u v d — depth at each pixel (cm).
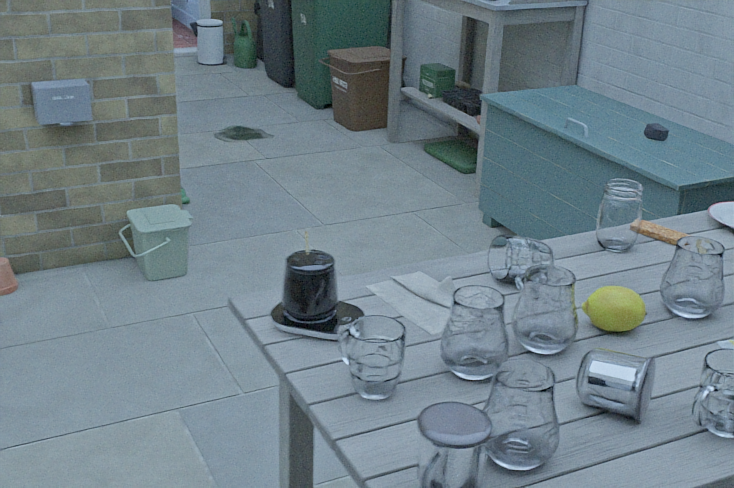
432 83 456.4
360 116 492.5
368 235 368.7
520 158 353.0
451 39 498.2
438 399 130.2
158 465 232.3
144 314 303.3
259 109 529.0
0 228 318.4
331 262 143.9
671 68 357.5
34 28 299.1
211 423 249.3
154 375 269.9
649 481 115.2
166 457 235.3
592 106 355.1
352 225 377.5
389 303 155.8
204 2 634.9
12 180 314.1
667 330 150.9
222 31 620.2
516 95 366.8
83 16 304.3
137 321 298.9
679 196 281.1
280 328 145.5
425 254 353.8
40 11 298.0
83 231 331.7
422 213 392.1
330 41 514.7
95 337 288.7
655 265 173.8
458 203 404.1
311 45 517.9
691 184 278.9
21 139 310.3
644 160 297.0
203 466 233.0
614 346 145.5
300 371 135.7
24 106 306.8
